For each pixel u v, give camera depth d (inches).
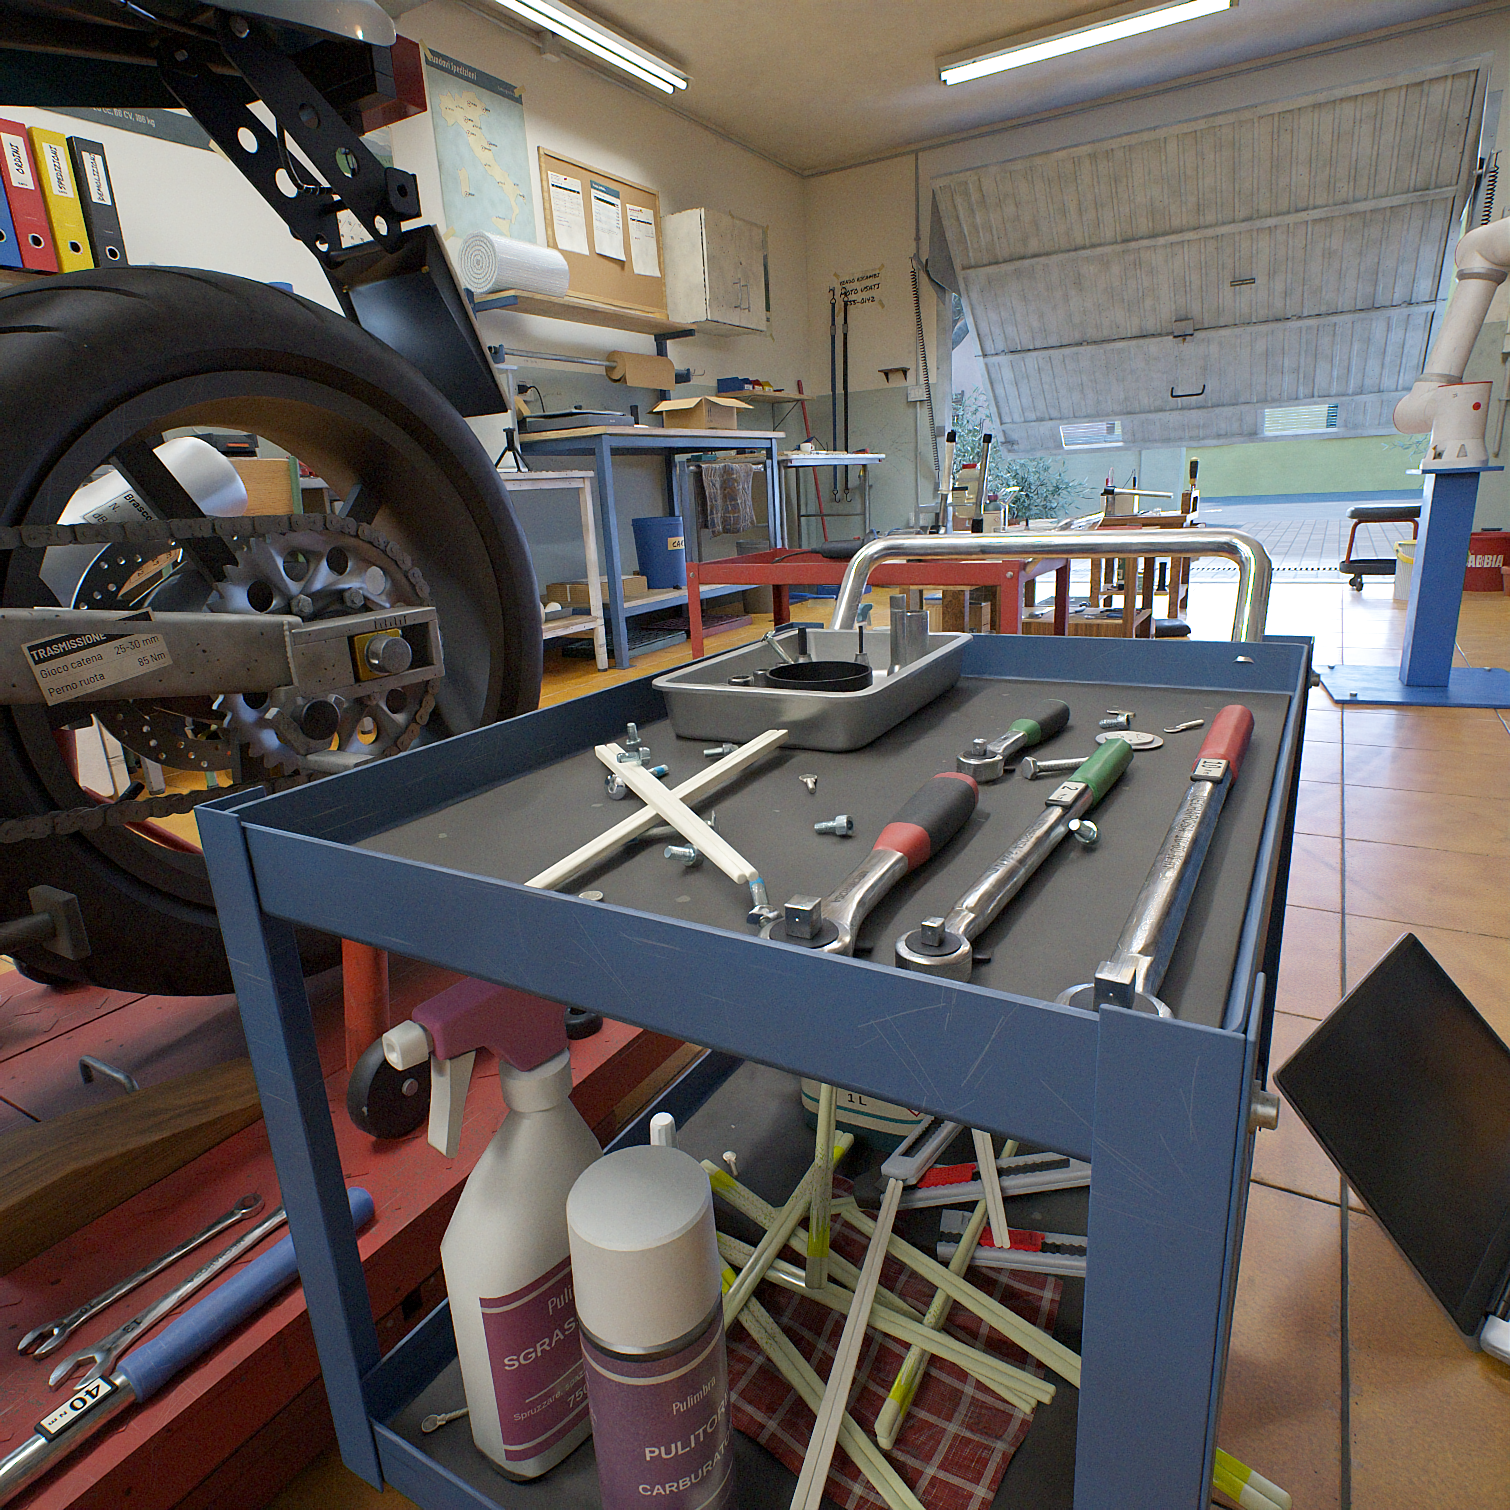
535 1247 18.49
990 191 202.91
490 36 145.02
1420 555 103.34
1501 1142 34.26
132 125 104.38
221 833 16.15
